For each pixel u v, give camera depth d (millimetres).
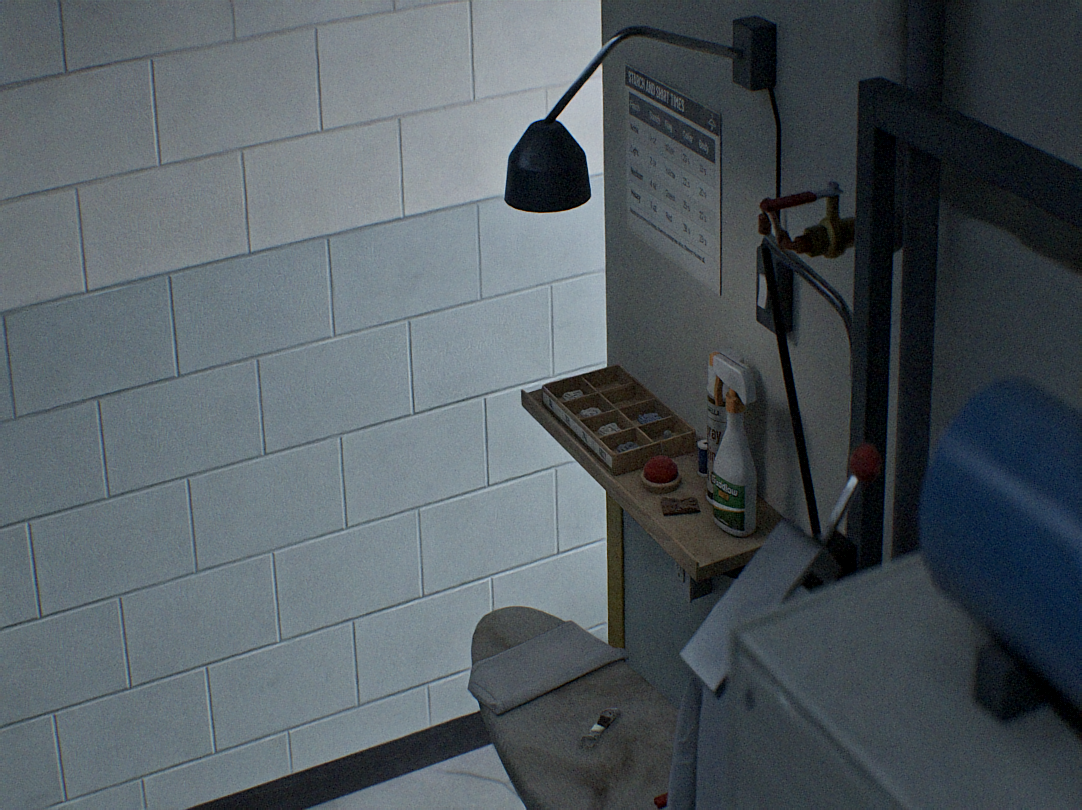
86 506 4007
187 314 4003
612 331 3324
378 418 4306
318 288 4141
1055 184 1856
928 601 1131
